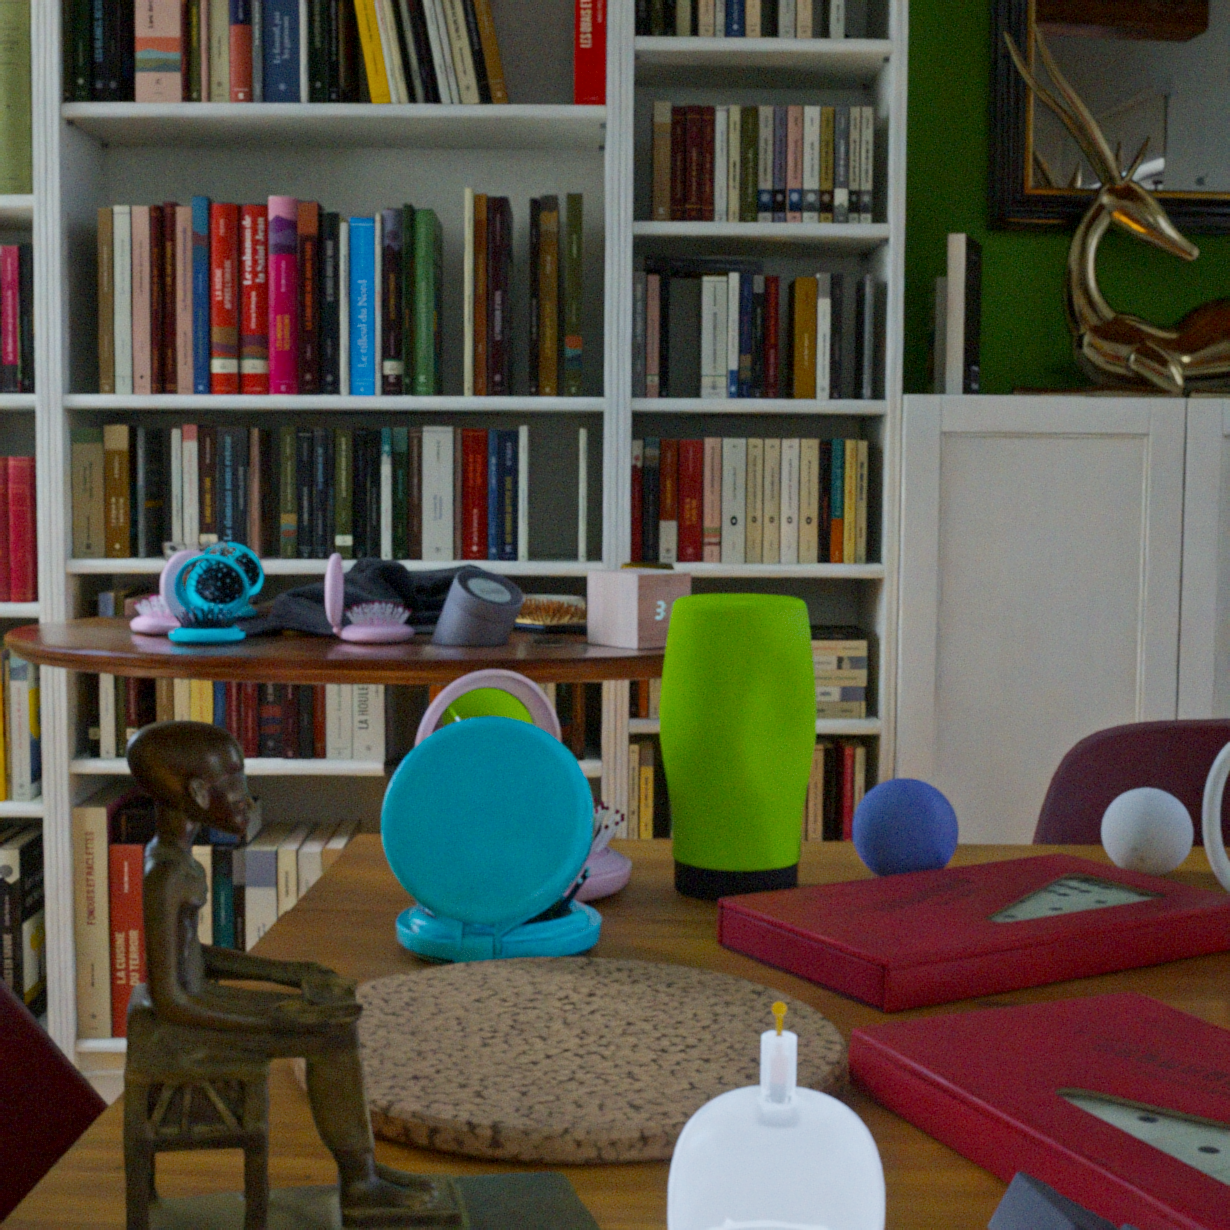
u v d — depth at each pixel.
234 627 2.059
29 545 2.621
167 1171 0.508
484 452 2.627
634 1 2.592
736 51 2.564
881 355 2.659
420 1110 0.528
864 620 2.807
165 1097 0.424
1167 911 0.734
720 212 2.588
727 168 2.608
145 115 2.553
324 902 0.826
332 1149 0.438
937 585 2.596
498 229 2.595
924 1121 0.539
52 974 2.643
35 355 2.622
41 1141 0.797
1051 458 2.586
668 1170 0.513
